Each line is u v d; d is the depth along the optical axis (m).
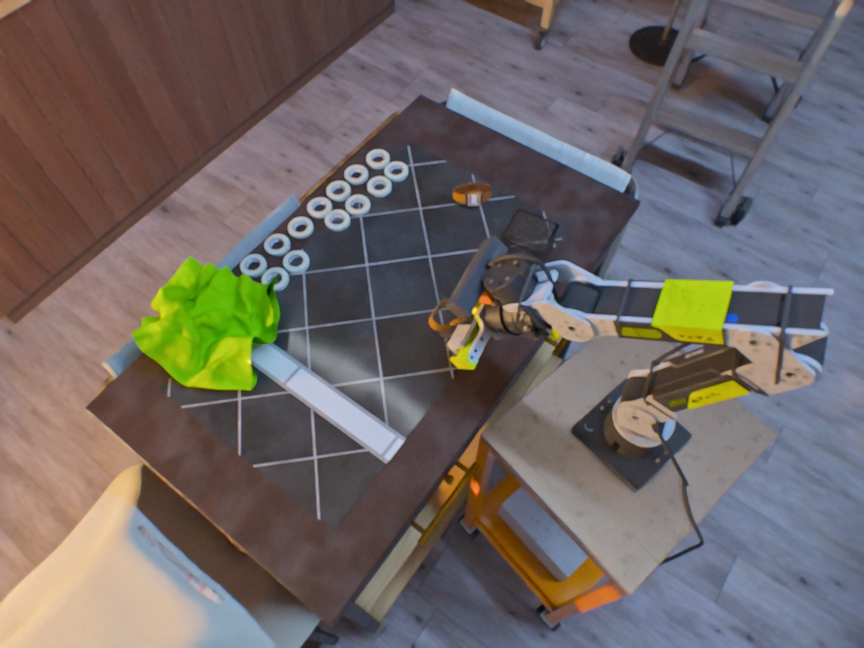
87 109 1.868
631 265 2.147
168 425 0.983
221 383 0.994
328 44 2.619
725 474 0.976
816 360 0.634
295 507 0.913
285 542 0.887
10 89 1.650
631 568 0.909
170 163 2.250
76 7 1.680
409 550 1.239
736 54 1.900
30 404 1.933
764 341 0.629
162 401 1.004
